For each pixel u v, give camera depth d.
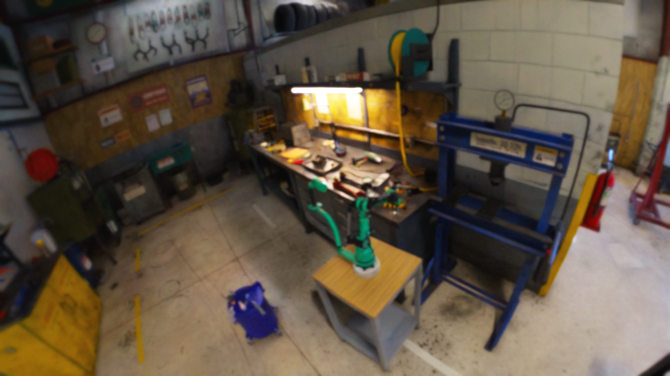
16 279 0.707
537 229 1.178
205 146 4.255
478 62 1.452
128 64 2.631
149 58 2.896
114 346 1.198
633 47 2.748
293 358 1.480
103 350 1.119
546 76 1.196
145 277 2.053
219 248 2.592
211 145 4.348
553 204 1.068
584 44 0.966
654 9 2.146
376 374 1.381
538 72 1.220
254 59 3.852
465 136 1.277
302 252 2.530
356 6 5.354
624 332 1.220
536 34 1.128
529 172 1.510
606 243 2.113
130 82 2.781
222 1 3.618
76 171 1.819
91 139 2.449
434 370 1.374
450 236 2.270
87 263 1.697
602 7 0.803
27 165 1.136
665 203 2.231
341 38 2.201
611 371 1.009
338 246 1.280
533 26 1.117
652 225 2.150
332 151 2.651
